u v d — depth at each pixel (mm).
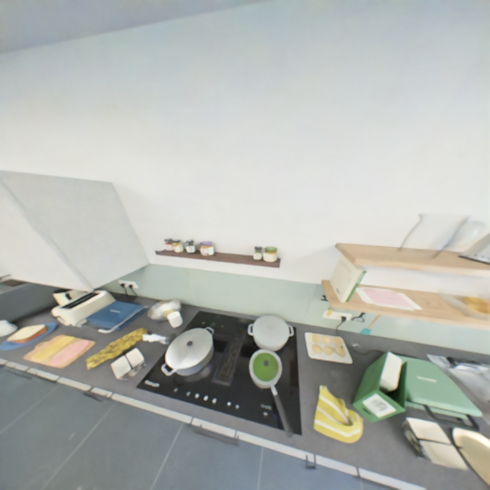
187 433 975
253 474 836
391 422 588
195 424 946
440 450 507
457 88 386
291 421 580
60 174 764
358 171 522
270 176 584
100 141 634
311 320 1020
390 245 643
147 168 660
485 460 506
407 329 893
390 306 606
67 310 921
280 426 566
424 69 380
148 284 1160
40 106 603
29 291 1018
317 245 709
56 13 407
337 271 710
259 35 400
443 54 363
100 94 542
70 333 921
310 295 890
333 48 389
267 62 424
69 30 449
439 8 332
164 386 675
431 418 603
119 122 580
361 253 537
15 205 483
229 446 929
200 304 1176
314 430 561
